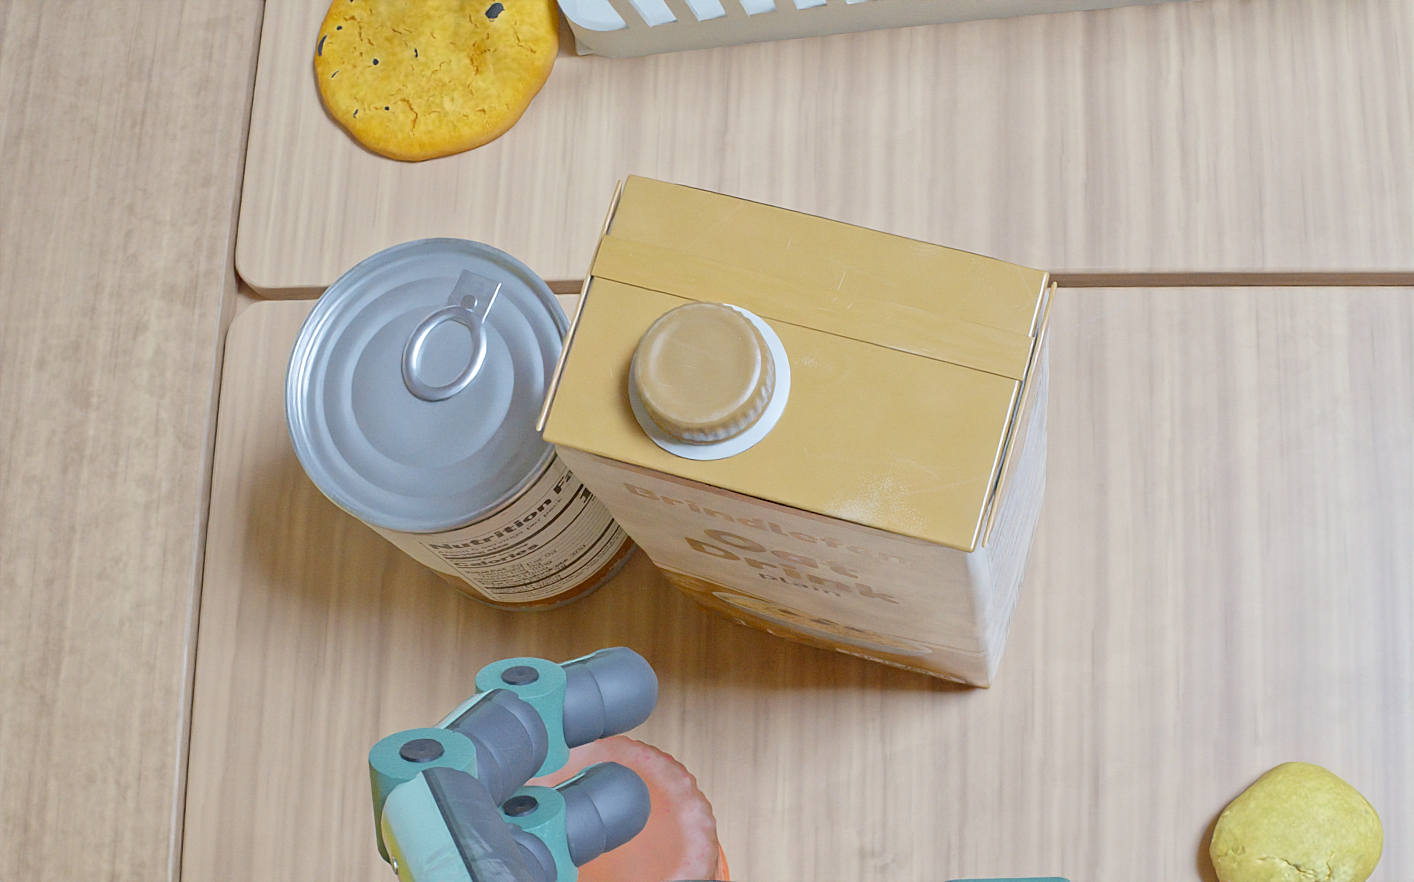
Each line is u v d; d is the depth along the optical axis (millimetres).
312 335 510
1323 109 598
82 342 638
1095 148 605
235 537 613
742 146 622
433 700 591
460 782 245
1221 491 574
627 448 400
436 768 247
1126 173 602
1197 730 558
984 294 398
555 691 270
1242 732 556
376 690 595
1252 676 559
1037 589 574
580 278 619
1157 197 599
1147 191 599
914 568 416
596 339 407
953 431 392
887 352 398
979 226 604
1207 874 547
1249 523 570
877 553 411
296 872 584
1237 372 582
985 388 393
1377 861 530
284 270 634
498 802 259
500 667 276
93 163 655
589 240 621
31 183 656
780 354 399
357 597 603
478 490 493
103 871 592
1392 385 574
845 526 395
